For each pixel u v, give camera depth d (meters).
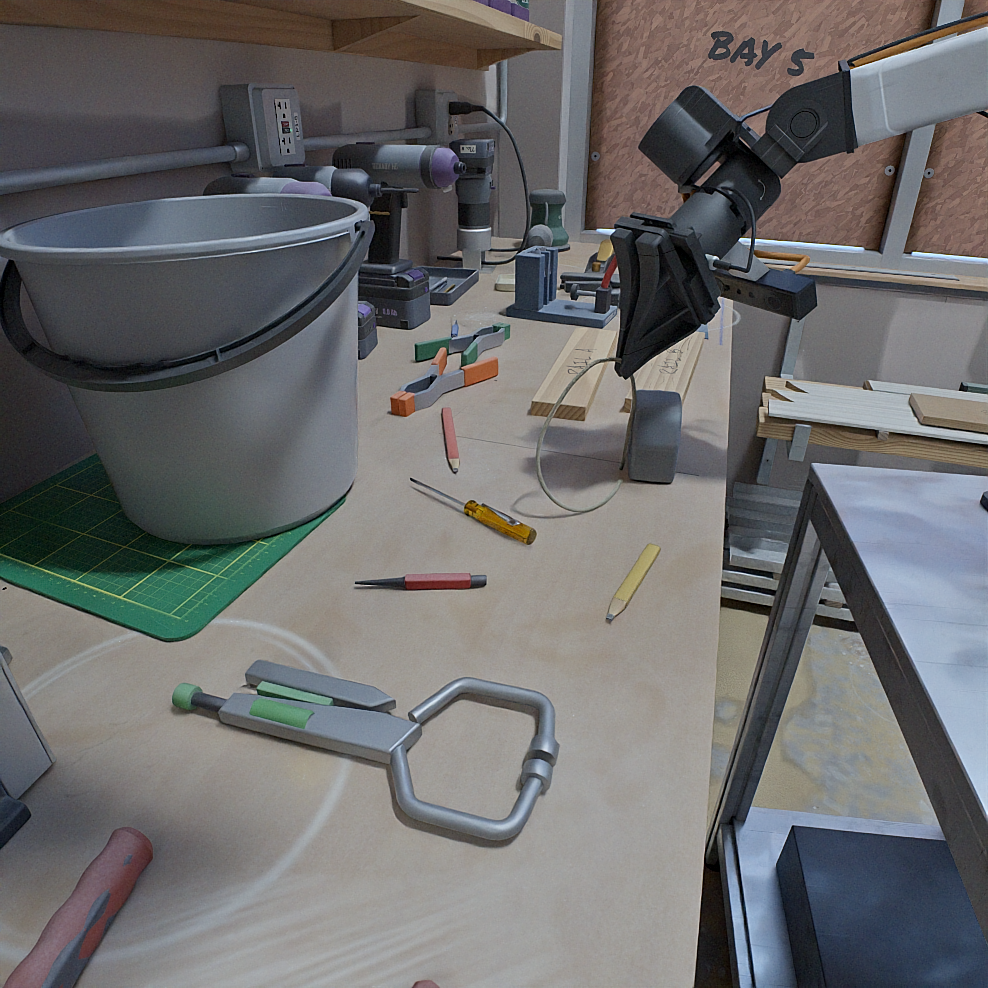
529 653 0.451
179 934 0.291
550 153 1.783
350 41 0.973
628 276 0.565
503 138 1.801
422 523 0.588
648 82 1.763
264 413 0.500
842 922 0.797
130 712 0.403
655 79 1.754
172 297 0.429
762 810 1.056
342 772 0.368
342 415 0.570
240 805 0.350
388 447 0.716
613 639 0.462
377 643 0.459
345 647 0.455
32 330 0.626
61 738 0.385
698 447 0.716
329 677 0.414
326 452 0.563
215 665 0.439
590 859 0.326
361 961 0.284
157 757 0.375
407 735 0.376
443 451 0.707
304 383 0.512
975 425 1.348
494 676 0.433
